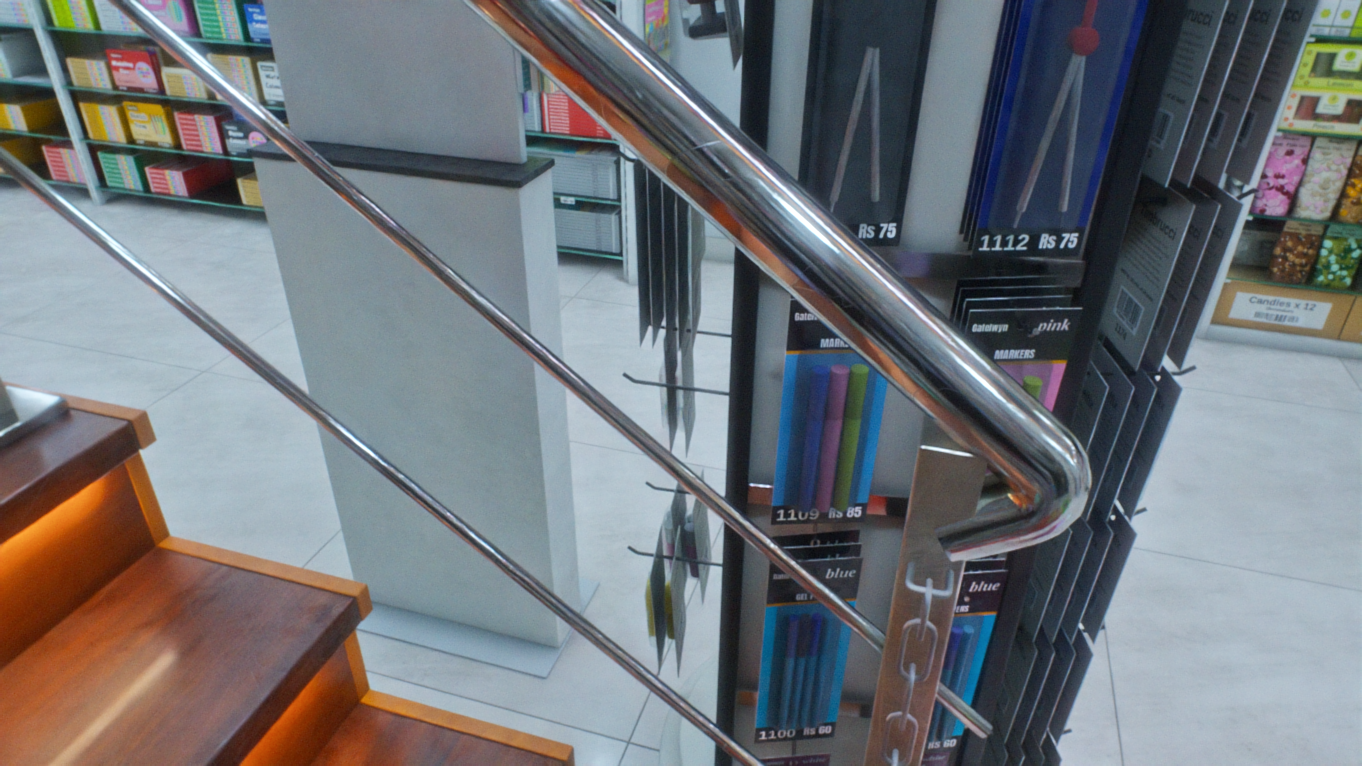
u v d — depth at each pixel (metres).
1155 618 1.764
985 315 0.691
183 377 2.519
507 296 1.312
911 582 0.552
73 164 3.703
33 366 2.560
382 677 1.609
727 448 0.904
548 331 1.389
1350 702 1.592
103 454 0.822
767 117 0.734
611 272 3.206
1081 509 0.524
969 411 0.500
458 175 1.232
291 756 0.864
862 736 1.124
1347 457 2.260
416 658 1.648
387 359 1.442
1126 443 0.876
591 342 2.738
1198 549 1.945
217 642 0.822
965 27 0.699
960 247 0.789
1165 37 0.668
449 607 1.704
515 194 1.225
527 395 1.392
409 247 0.641
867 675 1.069
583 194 3.081
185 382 2.495
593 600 1.784
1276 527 2.015
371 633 1.699
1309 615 1.777
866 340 0.498
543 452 1.446
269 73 3.209
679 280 0.882
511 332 0.651
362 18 1.232
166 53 3.402
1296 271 2.658
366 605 0.895
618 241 3.136
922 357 0.494
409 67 1.247
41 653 0.807
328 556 1.884
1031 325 0.699
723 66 2.965
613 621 1.735
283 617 0.850
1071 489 0.510
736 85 2.983
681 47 2.975
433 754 0.910
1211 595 1.822
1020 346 0.709
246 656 0.808
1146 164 0.763
